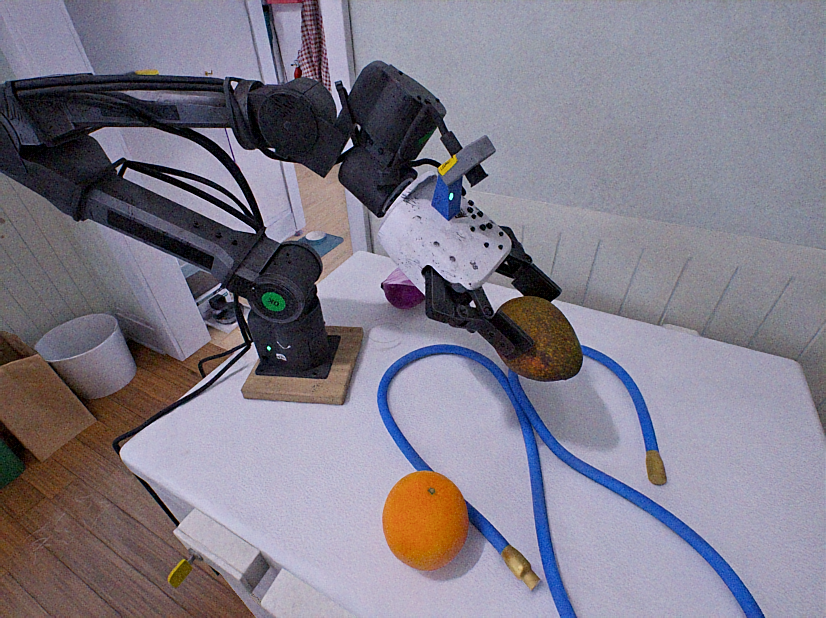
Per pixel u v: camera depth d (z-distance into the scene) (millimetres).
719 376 522
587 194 618
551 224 667
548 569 341
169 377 1680
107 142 1279
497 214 702
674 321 662
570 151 596
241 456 446
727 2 441
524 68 564
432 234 334
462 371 539
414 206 342
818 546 362
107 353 1533
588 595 336
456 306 351
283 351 500
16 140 356
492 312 330
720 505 392
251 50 2073
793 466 422
